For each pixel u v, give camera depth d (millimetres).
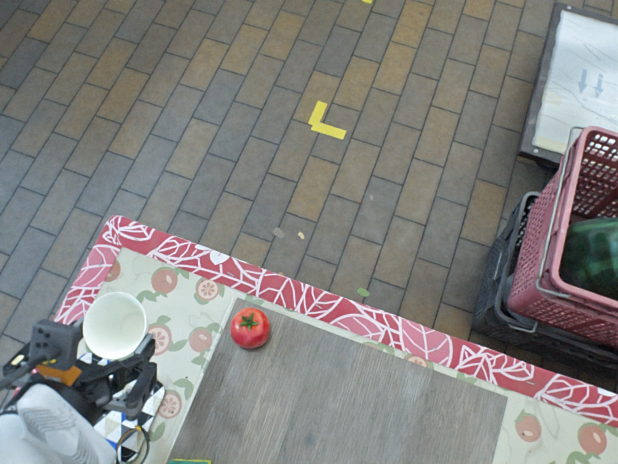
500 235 1641
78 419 387
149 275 835
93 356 786
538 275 1003
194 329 803
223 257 844
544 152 1654
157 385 770
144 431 734
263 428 749
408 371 777
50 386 431
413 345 790
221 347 792
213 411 758
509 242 1396
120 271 838
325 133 1913
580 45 1804
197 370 781
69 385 445
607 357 1269
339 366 780
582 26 1834
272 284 827
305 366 781
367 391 767
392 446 739
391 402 761
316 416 755
